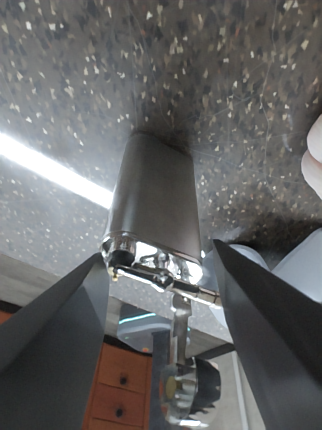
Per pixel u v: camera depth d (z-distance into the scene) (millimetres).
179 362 63
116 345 2495
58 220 153
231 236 154
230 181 128
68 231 159
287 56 91
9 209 149
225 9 83
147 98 103
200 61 94
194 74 97
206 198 136
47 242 167
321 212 137
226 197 134
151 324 1764
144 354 2604
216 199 136
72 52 94
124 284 195
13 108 109
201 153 118
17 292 2065
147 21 87
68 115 110
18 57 96
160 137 114
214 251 67
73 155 123
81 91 103
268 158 118
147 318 1809
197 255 78
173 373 59
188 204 93
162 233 76
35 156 124
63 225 156
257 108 104
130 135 113
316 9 82
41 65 97
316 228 145
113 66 96
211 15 85
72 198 141
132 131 113
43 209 148
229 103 103
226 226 148
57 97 105
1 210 150
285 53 90
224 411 2187
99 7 85
